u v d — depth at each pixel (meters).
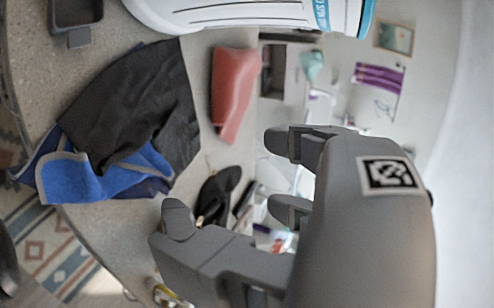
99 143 0.197
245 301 0.057
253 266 0.057
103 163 0.197
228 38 0.433
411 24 1.375
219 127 0.504
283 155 0.149
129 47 0.223
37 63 0.118
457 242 1.055
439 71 1.443
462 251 0.941
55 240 0.770
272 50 2.163
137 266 0.321
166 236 0.073
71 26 0.123
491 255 0.589
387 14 1.450
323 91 1.945
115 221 0.267
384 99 1.898
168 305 0.367
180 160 0.382
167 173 0.324
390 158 0.053
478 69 0.993
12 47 0.083
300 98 1.945
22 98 0.113
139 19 0.209
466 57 1.160
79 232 0.206
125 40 0.213
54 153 0.154
